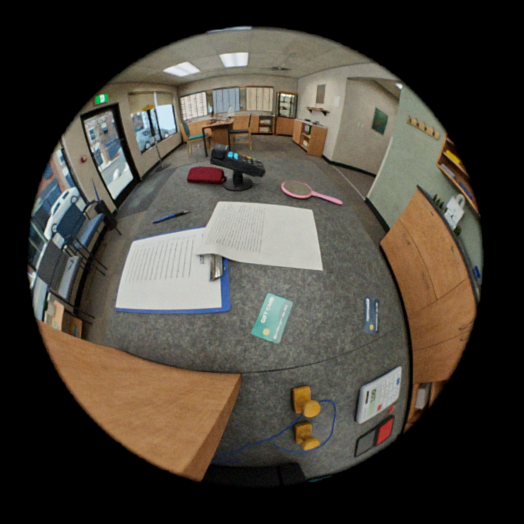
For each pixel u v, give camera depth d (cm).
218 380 14.9
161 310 25.3
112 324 21.7
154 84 100.4
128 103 78.1
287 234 36.7
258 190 47.8
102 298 91.3
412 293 75.3
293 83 229.6
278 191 47.8
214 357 21.5
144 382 7.8
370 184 228.0
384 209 141.4
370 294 27.5
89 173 80.8
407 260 84.1
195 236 35.7
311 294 28.3
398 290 98.6
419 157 53.3
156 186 200.6
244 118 338.7
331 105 161.5
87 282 97.7
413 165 68.0
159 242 34.8
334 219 40.9
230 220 39.2
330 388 17.4
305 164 64.9
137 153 183.3
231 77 208.0
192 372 18.0
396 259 99.2
